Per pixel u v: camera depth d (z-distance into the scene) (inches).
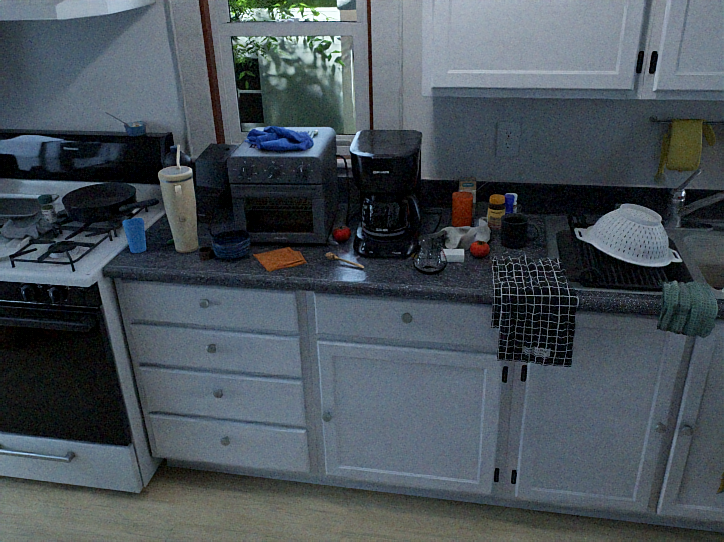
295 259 82.47
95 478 96.17
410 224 86.69
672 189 85.87
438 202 96.23
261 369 86.06
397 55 88.26
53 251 85.46
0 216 94.29
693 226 86.96
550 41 73.24
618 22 71.18
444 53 75.64
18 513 95.23
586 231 82.22
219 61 95.46
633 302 71.65
